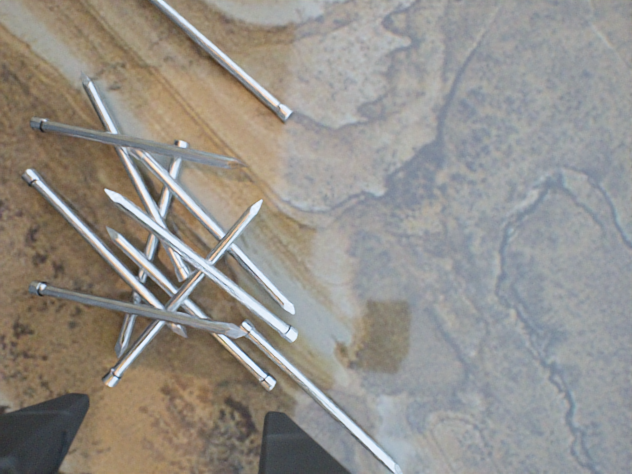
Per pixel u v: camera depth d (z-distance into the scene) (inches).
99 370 5.78
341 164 5.83
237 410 5.82
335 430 5.84
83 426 5.78
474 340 5.88
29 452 3.15
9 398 5.76
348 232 5.84
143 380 5.79
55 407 3.78
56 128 5.53
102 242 5.59
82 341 5.77
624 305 5.92
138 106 5.78
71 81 5.76
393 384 5.86
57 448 3.65
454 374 5.87
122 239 5.50
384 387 5.86
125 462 5.79
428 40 5.85
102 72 5.77
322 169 5.83
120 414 5.79
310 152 5.83
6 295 5.75
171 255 5.51
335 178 5.83
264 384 5.65
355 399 5.85
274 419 4.02
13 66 5.74
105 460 5.78
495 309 5.88
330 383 5.84
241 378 5.82
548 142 5.89
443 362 5.87
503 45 5.87
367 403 5.85
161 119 5.78
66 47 5.76
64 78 5.76
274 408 5.83
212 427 5.81
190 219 5.80
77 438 5.78
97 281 5.77
